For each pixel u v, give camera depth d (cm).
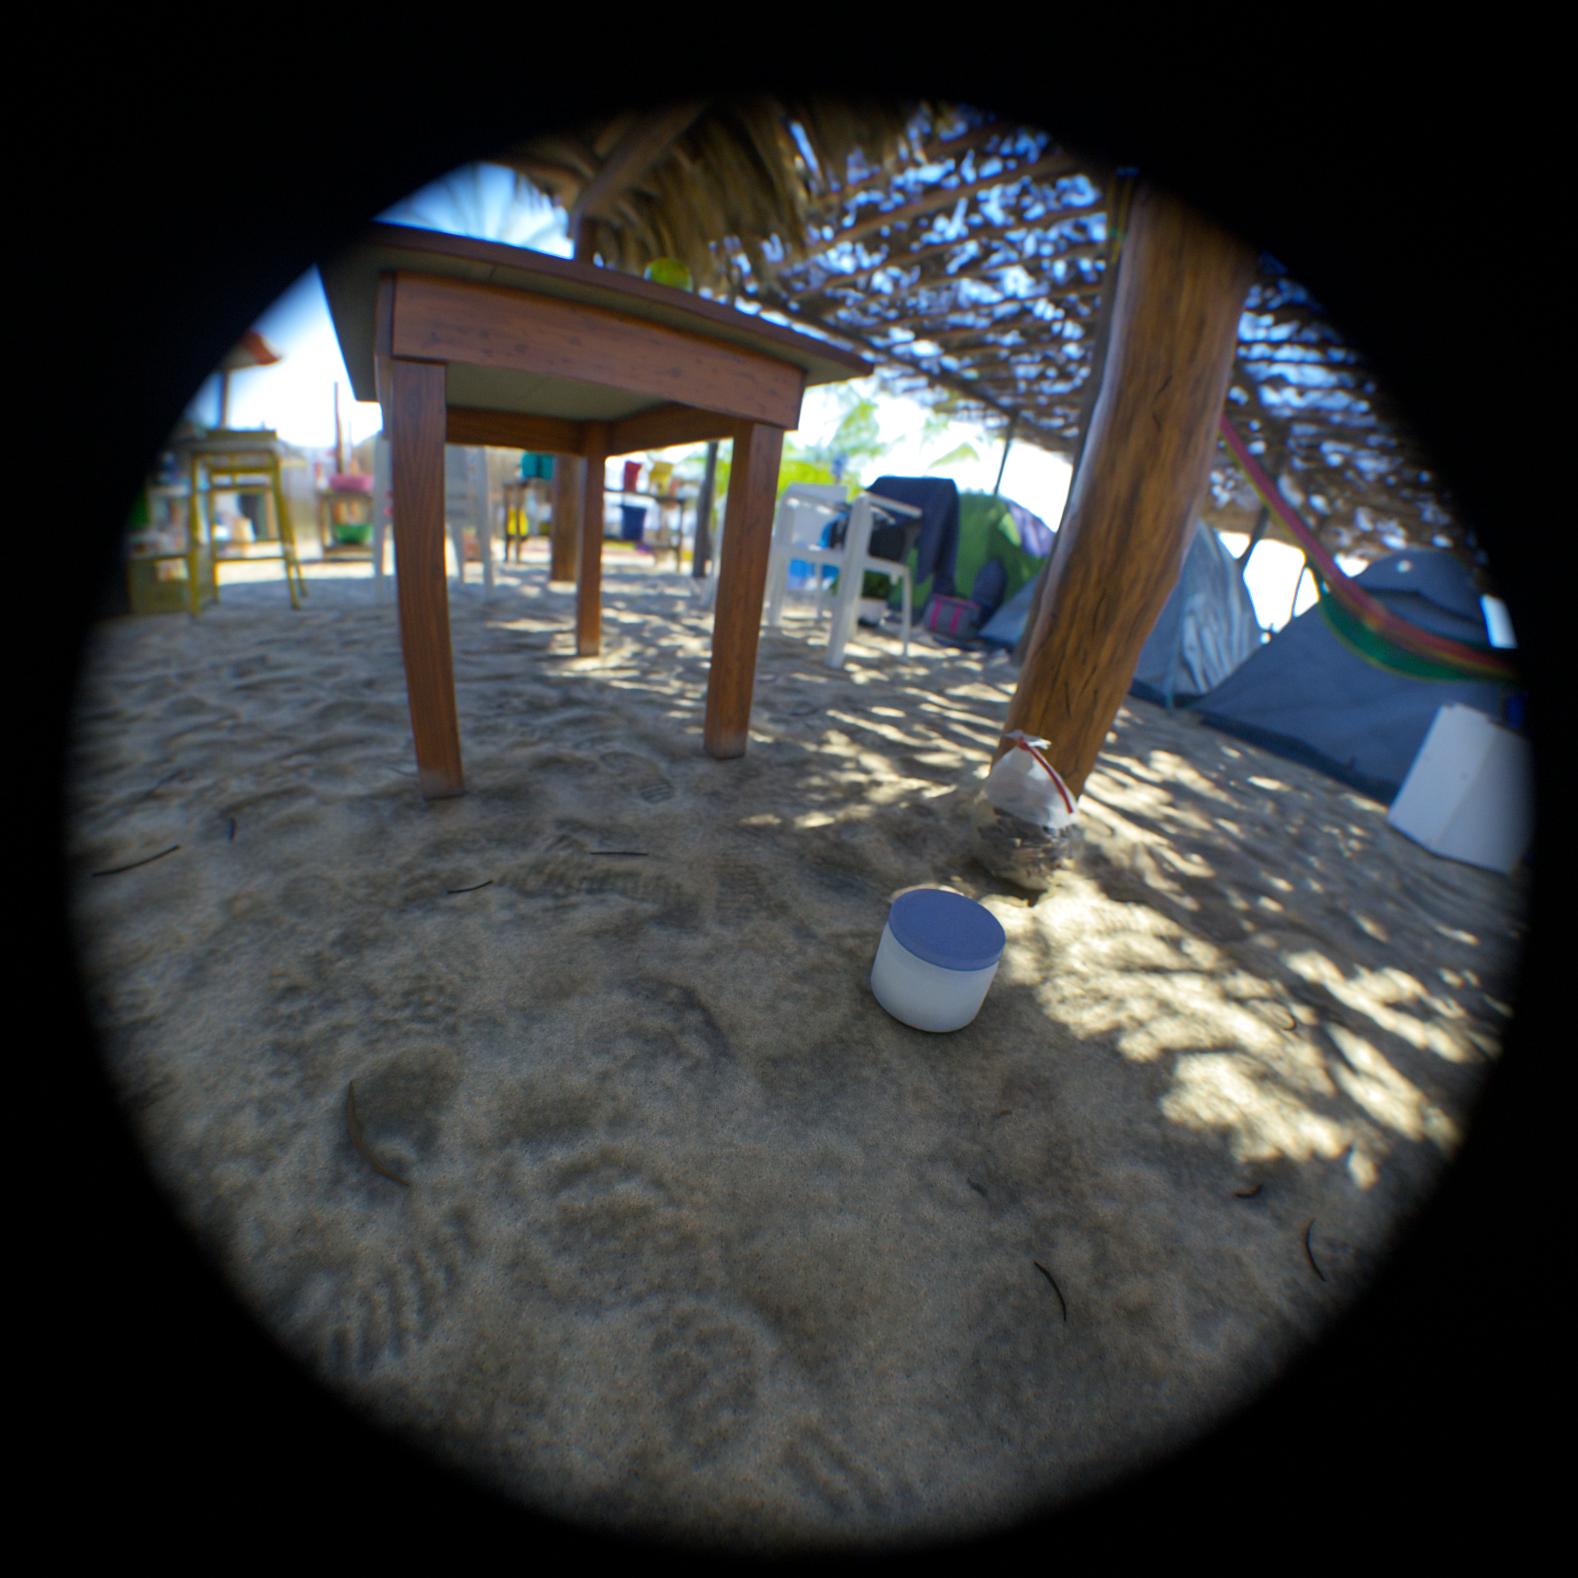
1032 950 71.2
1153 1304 33.0
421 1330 26.3
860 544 195.8
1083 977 67.4
